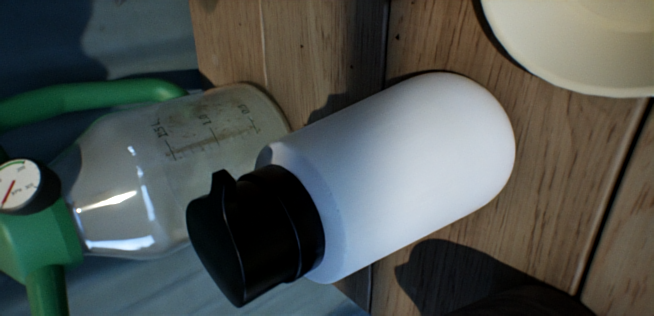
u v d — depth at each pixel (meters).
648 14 0.173
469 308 0.227
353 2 0.285
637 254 0.205
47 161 0.452
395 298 0.350
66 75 0.440
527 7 0.190
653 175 0.191
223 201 0.148
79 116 0.446
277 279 0.163
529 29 0.188
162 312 0.612
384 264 0.347
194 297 0.638
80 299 0.534
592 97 0.197
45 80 0.431
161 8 0.474
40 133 0.434
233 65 0.433
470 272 0.282
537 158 0.224
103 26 0.438
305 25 0.329
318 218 0.166
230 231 0.149
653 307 0.209
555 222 0.228
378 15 0.273
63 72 0.436
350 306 0.943
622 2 0.177
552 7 0.189
